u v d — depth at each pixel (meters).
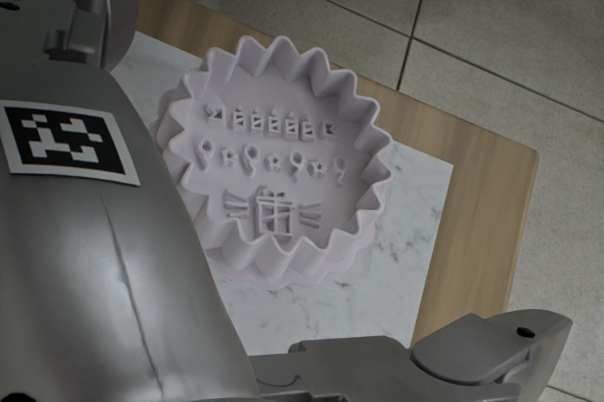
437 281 0.382
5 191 0.144
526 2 1.515
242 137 0.329
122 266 0.145
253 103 0.333
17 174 0.146
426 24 1.452
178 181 0.317
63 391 0.134
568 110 1.494
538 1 1.522
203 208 0.309
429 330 0.377
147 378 0.137
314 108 0.339
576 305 1.423
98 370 0.136
